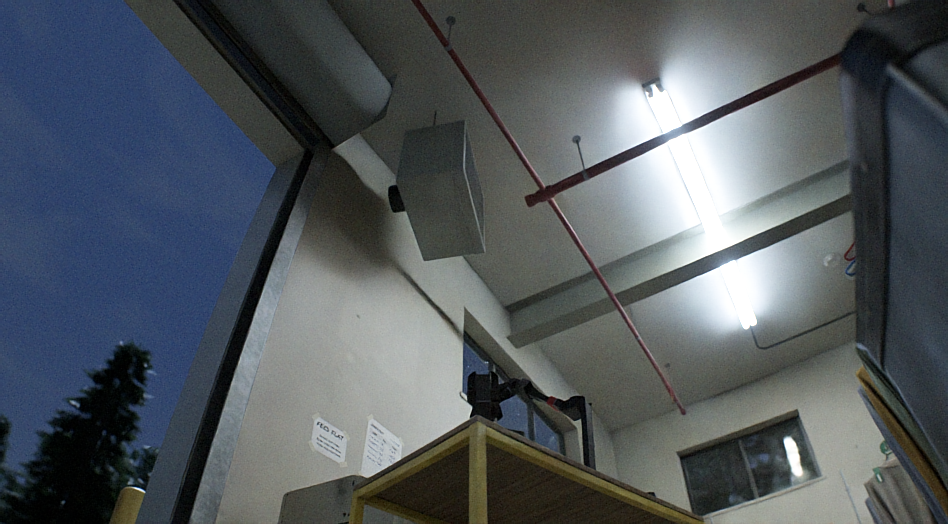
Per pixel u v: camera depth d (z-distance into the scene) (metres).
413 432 2.726
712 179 3.729
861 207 0.603
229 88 2.613
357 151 3.366
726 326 4.722
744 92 3.299
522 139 3.530
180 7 2.339
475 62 3.190
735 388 5.317
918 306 0.547
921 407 0.627
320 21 2.592
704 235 3.987
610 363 5.009
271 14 2.425
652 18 3.010
